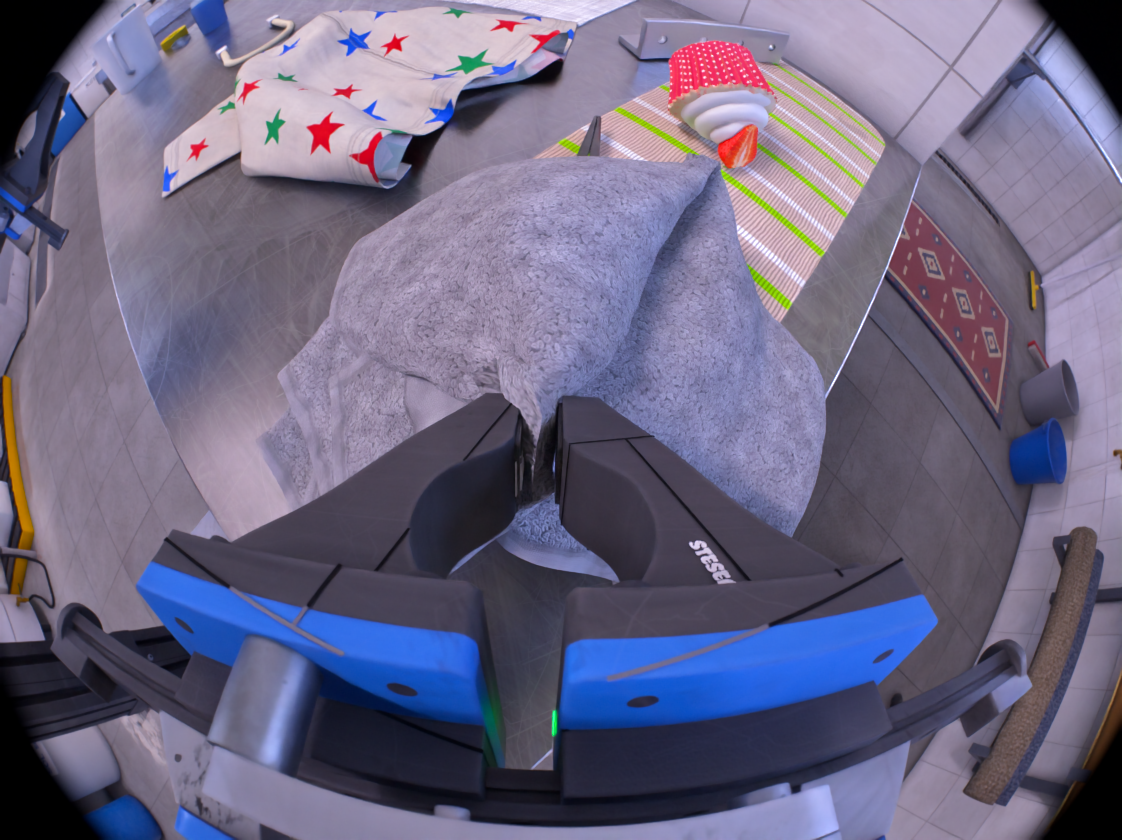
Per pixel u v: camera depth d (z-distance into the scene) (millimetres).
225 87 242
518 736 155
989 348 1348
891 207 253
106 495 888
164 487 937
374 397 146
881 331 1273
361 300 146
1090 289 1070
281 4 301
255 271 195
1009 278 1541
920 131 257
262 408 178
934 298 1354
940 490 1154
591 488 82
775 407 172
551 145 229
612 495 78
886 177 264
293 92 180
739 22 296
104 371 985
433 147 223
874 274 231
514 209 121
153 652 224
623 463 77
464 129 228
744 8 276
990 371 1315
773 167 239
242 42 270
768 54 271
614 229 124
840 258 229
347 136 176
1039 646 575
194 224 200
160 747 683
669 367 142
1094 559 570
